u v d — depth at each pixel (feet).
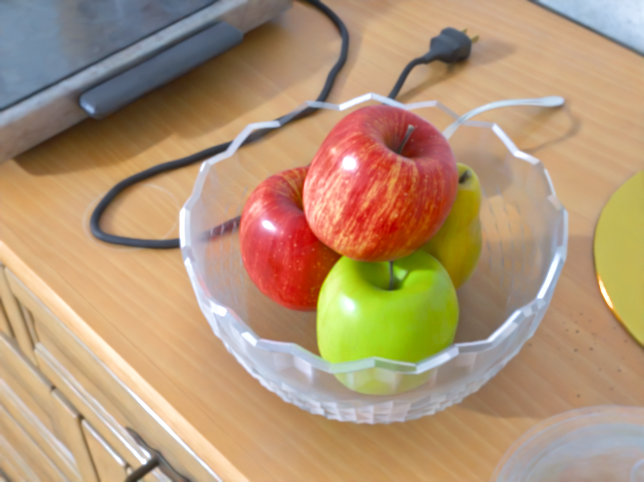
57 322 2.307
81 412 2.601
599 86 2.563
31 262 2.180
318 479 1.790
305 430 1.863
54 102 2.351
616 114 2.483
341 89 2.580
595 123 2.461
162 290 2.114
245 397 1.918
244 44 2.730
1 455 4.218
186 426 1.884
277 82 2.607
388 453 1.824
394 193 1.601
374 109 1.679
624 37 2.753
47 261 2.181
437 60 2.610
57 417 2.973
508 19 2.784
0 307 2.697
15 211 2.293
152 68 2.442
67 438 2.917
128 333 2.035
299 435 1.856
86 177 2.369
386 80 2.602
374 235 1.646
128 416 2.307
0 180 2.369
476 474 1.789
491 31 2.745
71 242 2.219
